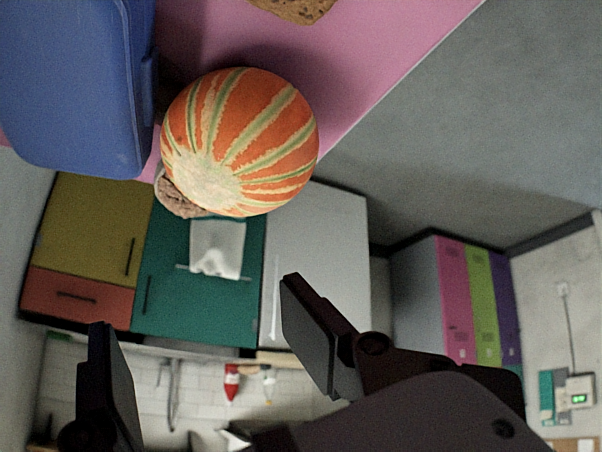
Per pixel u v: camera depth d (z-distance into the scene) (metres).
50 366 1.345
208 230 1.322
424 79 1.170
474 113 1.301
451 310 2.024
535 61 1.019
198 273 1.303
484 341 2.074
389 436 0.058
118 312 1.110
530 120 1.293
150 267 1.224
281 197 0.271
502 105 1.240
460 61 1.076
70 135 0.240
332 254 1.635
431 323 2.052
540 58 1.002
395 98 1.269
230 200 0.256
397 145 1.529
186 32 0.243
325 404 1.931
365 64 0.271
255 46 0.258
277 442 0.057
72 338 1.119
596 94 1.091
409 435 0.058
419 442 0.056
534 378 2.082
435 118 1.351
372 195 1.939
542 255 2.293
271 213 1.564
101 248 1.160
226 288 1.333
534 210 2.010
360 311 1.588
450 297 2.060
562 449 1.681
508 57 1.027
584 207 1.934
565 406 1.770
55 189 1.143
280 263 1.492
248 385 1.772
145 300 1.136
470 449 0.053
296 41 0.253
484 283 2.284
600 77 1.011
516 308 2.394
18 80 0.183
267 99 0.232
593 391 1.616
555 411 1.847
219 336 1.249
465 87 1.182
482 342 2.062
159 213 1.315
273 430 0.059
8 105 0.203
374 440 0.057
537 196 1.852
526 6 0.836
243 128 0.226
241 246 1.369
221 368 1.744
